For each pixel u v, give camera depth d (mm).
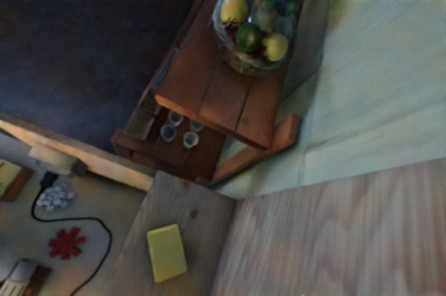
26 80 1484
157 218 438
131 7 1958
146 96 790
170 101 379
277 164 424
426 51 220
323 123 336
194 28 444
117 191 718
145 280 401
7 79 1444
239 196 546
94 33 1759
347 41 367
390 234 168
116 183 724
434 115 188
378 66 275
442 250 136
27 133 435
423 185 160
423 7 246
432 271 136
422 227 150
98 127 1572
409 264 149
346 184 227
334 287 193
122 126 1638
